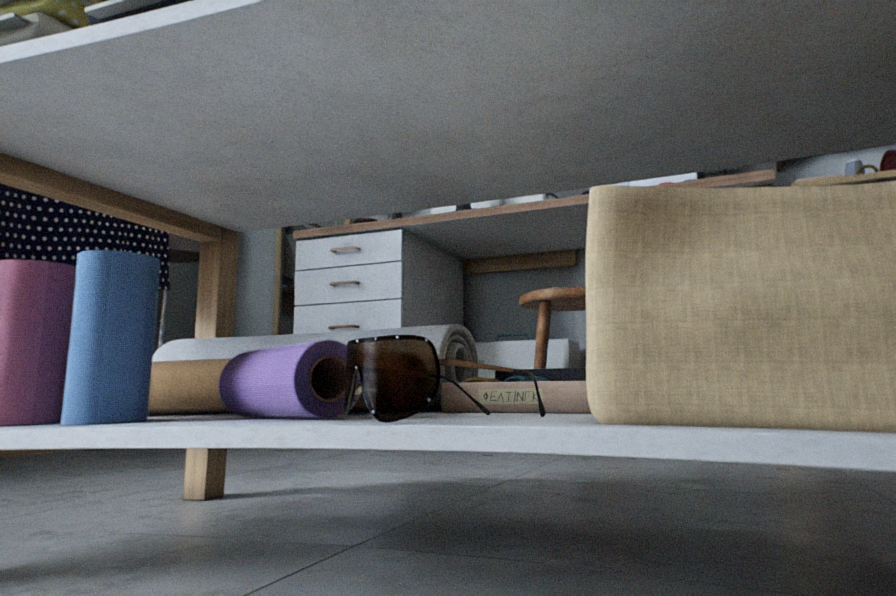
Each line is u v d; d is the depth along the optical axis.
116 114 0.689
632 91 0.641
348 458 1.696
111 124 0.714
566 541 0.720
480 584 0.560
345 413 0.468
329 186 0.911
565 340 2.176
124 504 1.051
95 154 0.799
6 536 0.846
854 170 1.950
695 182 1.768
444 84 0.619
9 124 0.720
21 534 0.853
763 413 0.371
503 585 0.557
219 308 1.103
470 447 0.382
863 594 0.562
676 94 0.651
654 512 0.903
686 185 1.775
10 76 0.617
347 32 0.533
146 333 0.596
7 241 0.891
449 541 0.720
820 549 0.715
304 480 1.267
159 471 1.517
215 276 1.110
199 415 0.787
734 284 0.389
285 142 0.756
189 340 0.954
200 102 0.658
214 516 0.910
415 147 0.771
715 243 0.412
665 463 1.549
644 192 0.420
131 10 0.594
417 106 0.664
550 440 0.365
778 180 2.252
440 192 0.941
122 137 0.748
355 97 0.644
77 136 0.747
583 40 0.549
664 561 0.643
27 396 0.605
